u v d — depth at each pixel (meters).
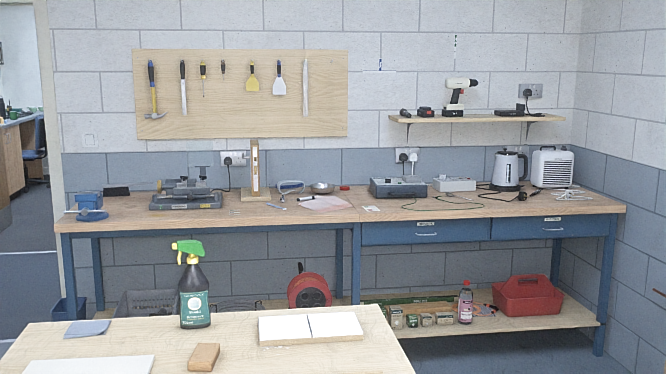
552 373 3.274
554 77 3.720
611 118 3.392
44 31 3.246
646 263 3.129
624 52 3.262
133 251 3.579
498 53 3.638
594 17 3.529
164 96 3.392
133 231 2.932
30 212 6.539
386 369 1.609
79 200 2.817
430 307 3.516
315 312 1.962
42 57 3.272
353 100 3.574
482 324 3.385
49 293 4.337
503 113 3.538
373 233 3.099
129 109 3.405
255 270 3.711
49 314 3.989
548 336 3.704
